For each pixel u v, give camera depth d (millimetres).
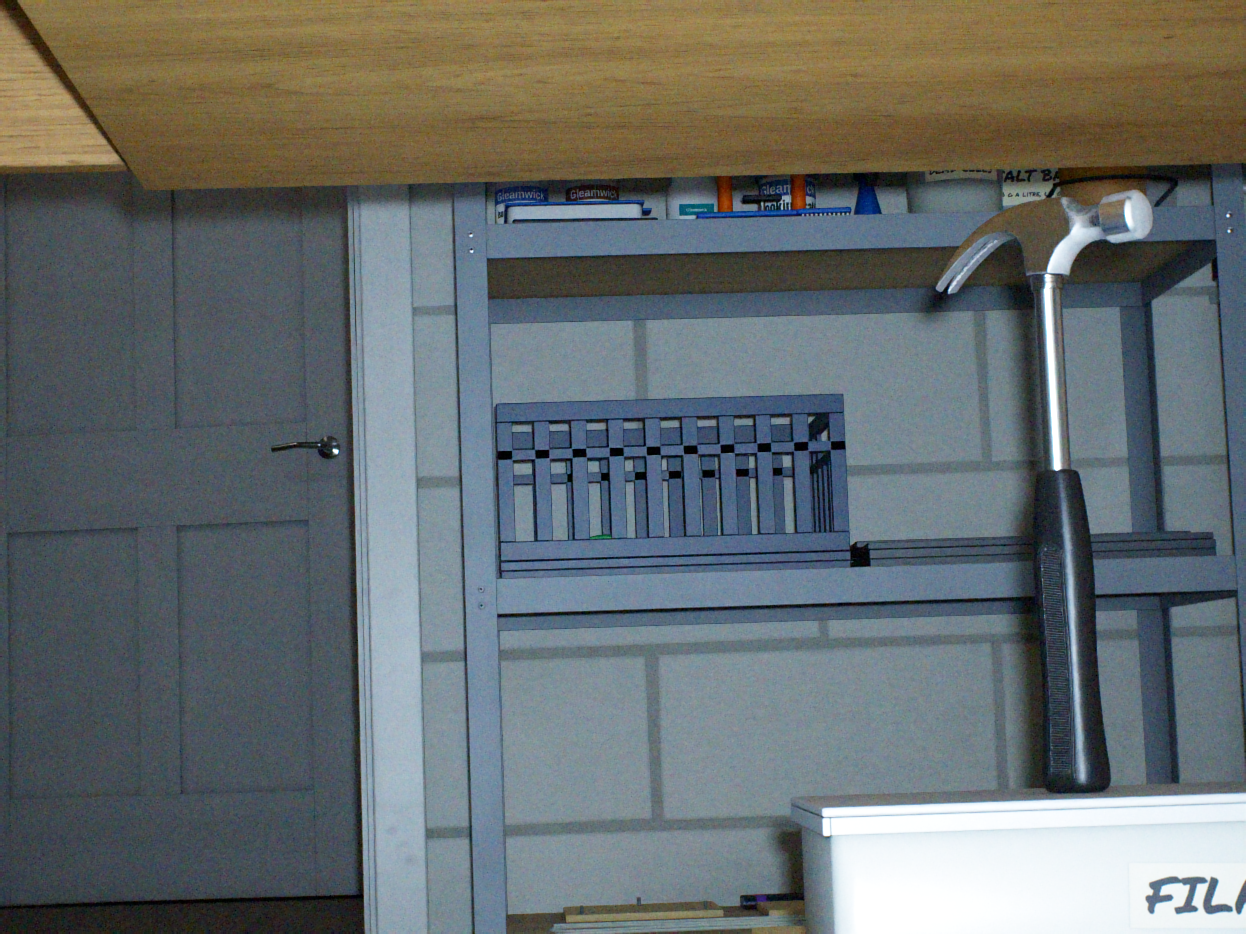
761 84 1440
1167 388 3234
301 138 1531
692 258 2971
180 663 5502
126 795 5483
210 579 5515
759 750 3161
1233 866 1229
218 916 4980
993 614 3186
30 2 1233
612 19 1298
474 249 2758
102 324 5600
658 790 3152
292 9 1260
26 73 1664
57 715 5517
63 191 5642
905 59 1396
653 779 3154
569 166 1632
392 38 1319
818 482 3021
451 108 1470
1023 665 3187
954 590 2742
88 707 5512
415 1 1254
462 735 3148
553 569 2791
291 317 5559
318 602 5473
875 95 1474
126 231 5617
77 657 5527
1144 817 1228
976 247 1387
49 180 5648
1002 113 1529
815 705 3170
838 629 3182
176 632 5498
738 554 3073
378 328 3185
